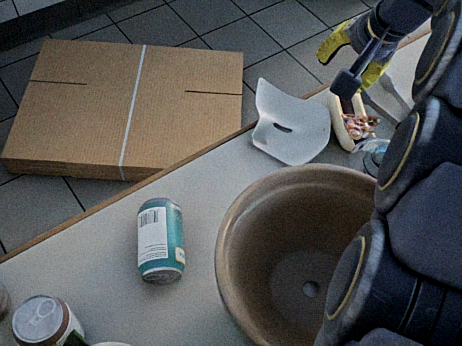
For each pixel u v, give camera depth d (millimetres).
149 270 638
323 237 713
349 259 182
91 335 640
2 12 2076
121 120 1878
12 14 2111
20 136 1805
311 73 2237
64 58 2043
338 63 2283
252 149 828
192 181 784
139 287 681
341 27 544
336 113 833
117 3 2403
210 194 773
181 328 653
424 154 169
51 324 536
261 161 815
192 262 706
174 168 796
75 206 1774
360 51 520
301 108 867
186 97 1965
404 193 175
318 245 716
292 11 2475
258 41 2333
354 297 166
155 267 636
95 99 1928
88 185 1828
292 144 836
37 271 684
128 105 1922
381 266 165
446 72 190
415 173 171
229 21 2401
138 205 753
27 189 1801
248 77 2195
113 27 2323
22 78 2105
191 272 698
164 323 655
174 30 2339
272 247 697
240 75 2053
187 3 2458
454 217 164
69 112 1883
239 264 638
